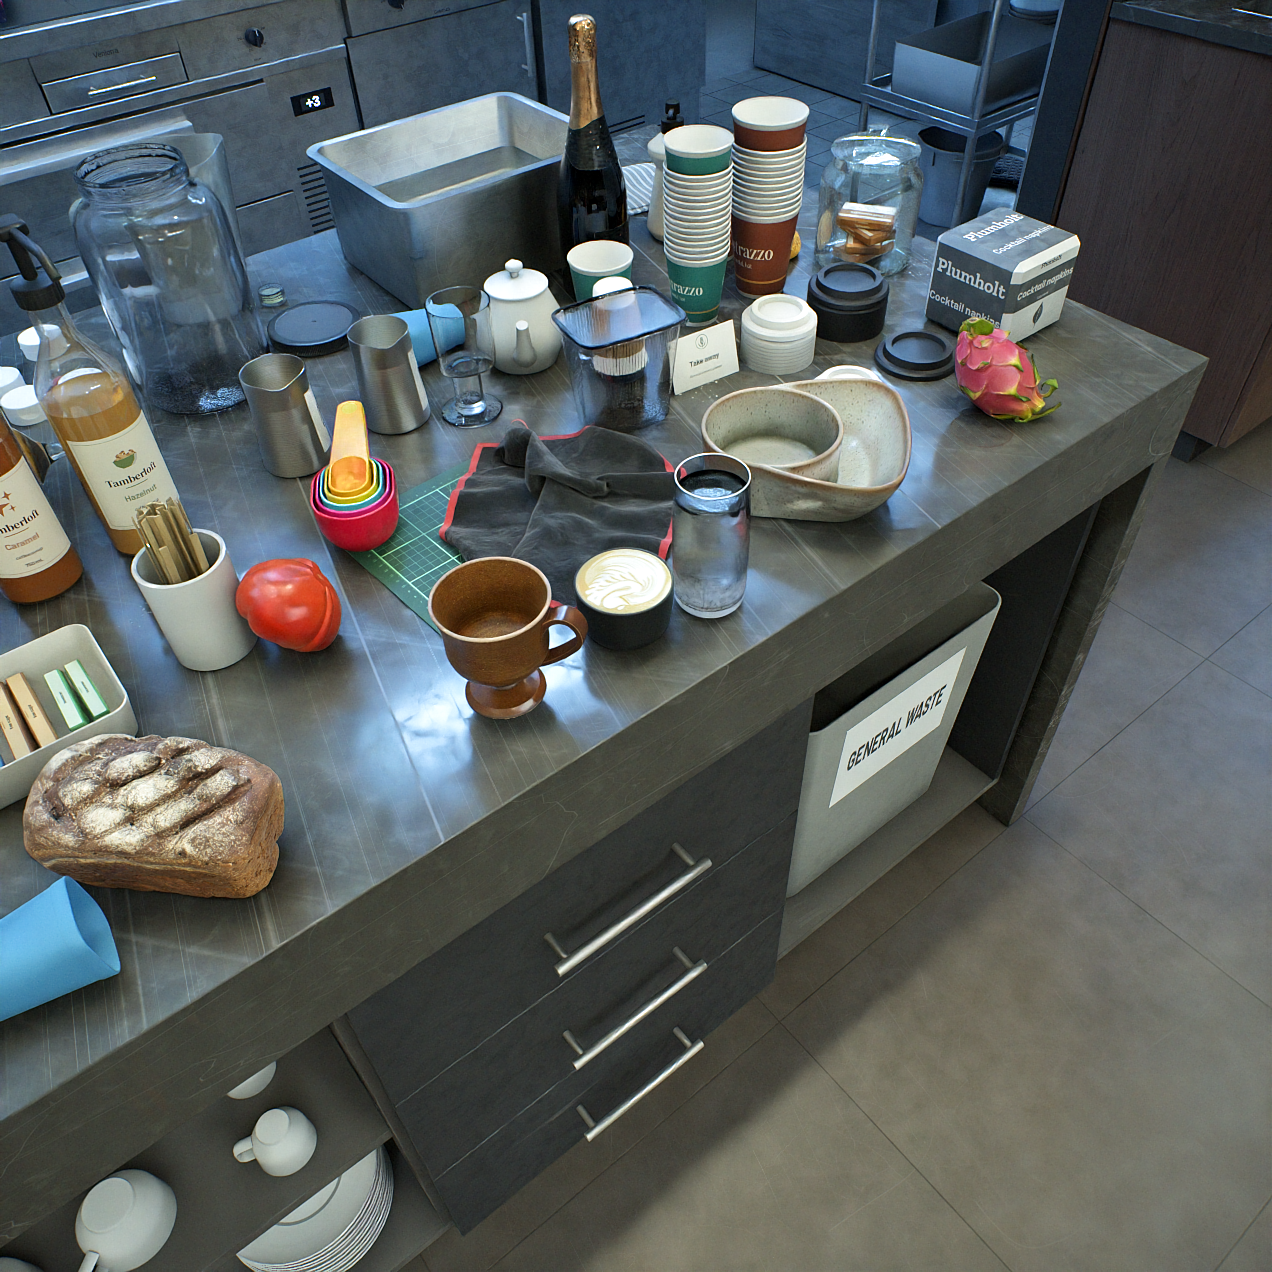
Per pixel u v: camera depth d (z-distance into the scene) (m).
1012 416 1.116
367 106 2.905
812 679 1.003
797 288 1.342
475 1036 1.022
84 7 2.469
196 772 0.691
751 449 1.082
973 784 1.760
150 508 0.824
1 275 2.550
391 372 1.088
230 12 2.534
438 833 0.770
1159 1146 1.459
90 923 0.720
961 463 1.068
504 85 3.127
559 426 1.138
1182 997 1.609
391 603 0.947
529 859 0.855
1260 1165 1.438
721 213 1.178
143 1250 1.000
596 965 1.110
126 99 2.515
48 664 0.880
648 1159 1.468
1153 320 2.443
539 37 3.100
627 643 0.873
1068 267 1.195
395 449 1.118
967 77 2.672
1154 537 2.368
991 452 1.080
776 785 1.146
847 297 1.211
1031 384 1.084
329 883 0.743
